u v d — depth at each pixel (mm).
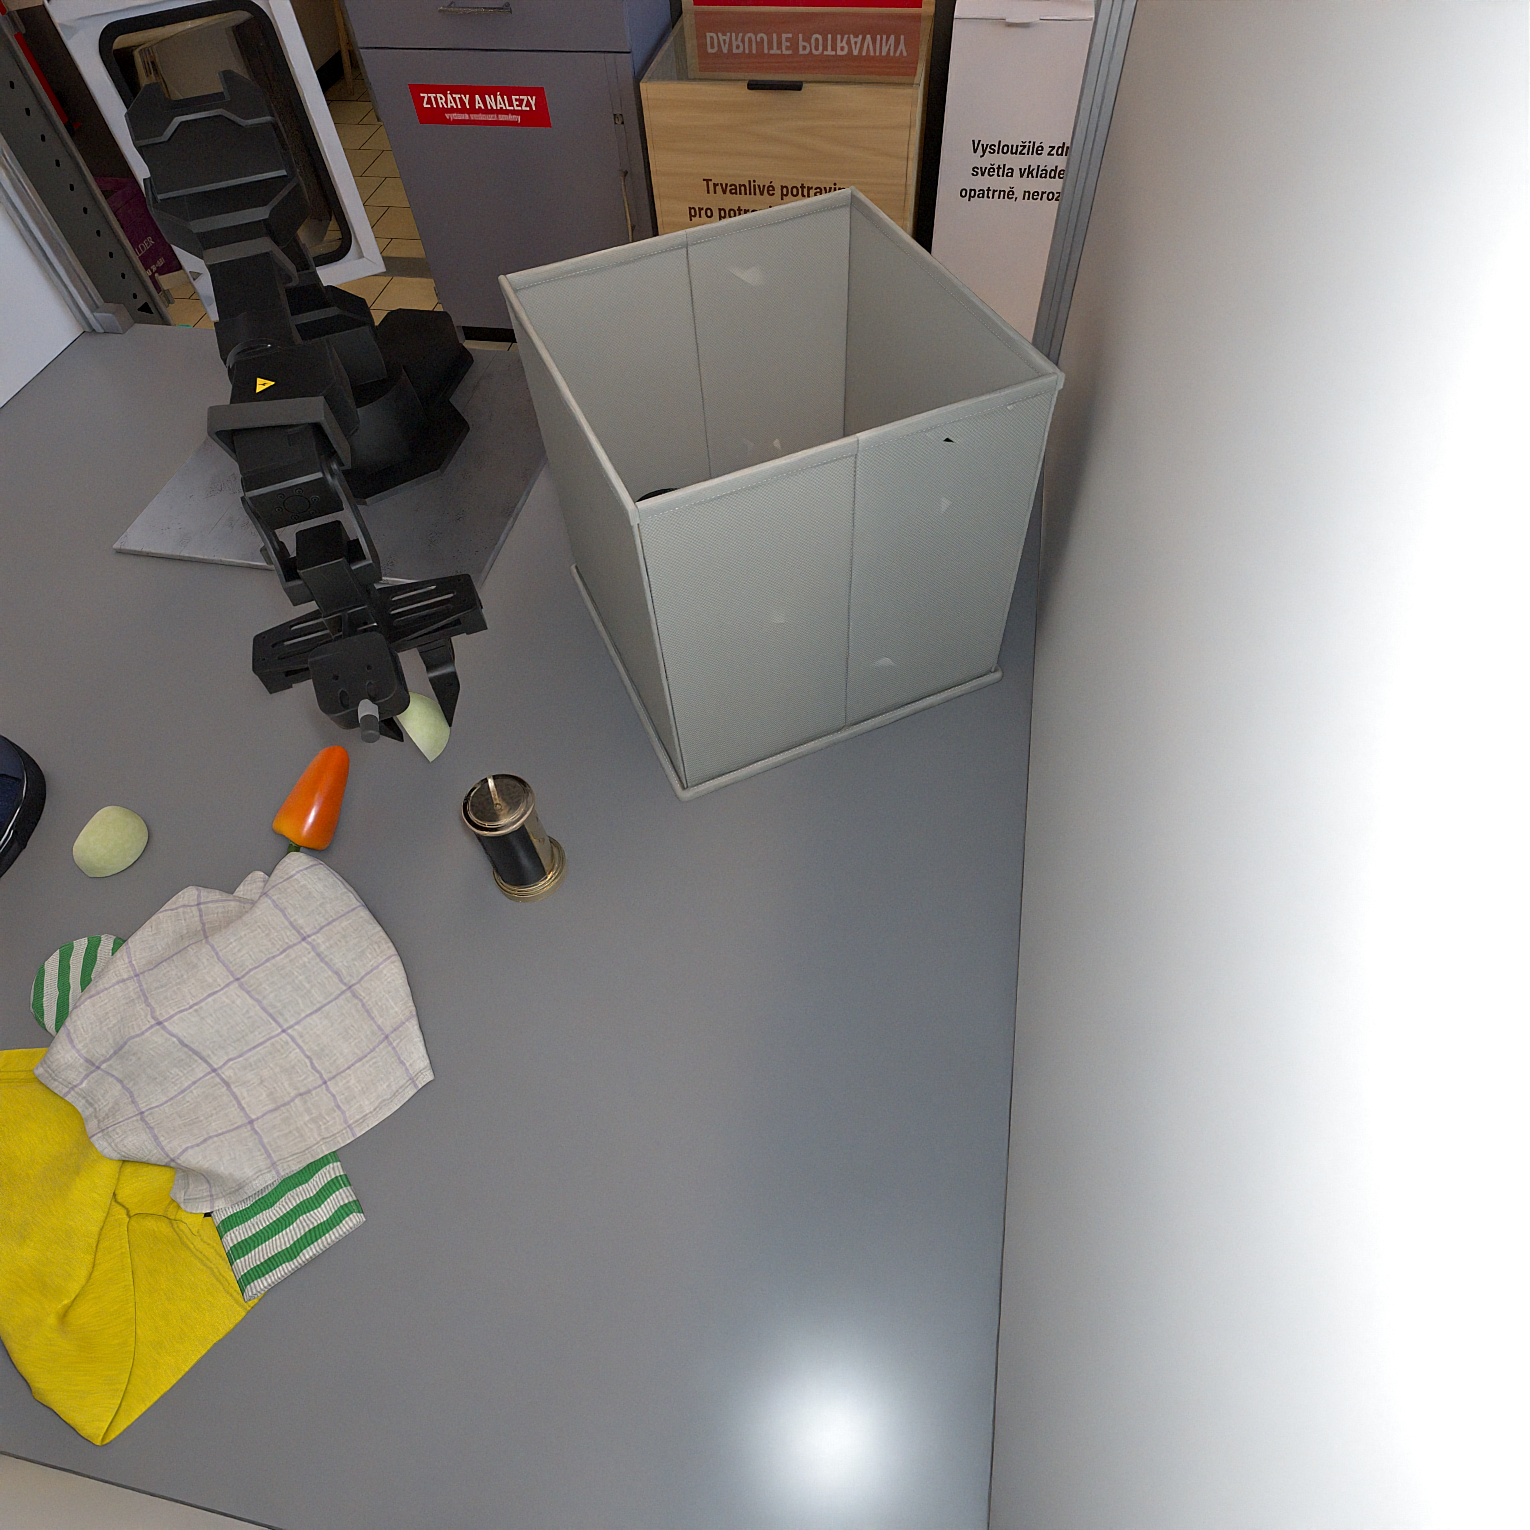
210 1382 578
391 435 1039
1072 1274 415
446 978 723
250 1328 594
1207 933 301
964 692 858
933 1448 544
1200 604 360
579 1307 593
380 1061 684
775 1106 658
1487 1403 145
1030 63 2127
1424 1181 168
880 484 637
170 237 680
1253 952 261
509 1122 660
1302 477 273
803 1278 597
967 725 842
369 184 3543
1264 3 388
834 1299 590
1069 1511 367
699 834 788
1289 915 241
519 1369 575
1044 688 784
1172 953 334
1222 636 327
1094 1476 341
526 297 748
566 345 790
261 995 682
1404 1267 171
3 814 790
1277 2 368
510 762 839
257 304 632
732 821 794
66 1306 590
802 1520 528
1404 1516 161
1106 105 859
